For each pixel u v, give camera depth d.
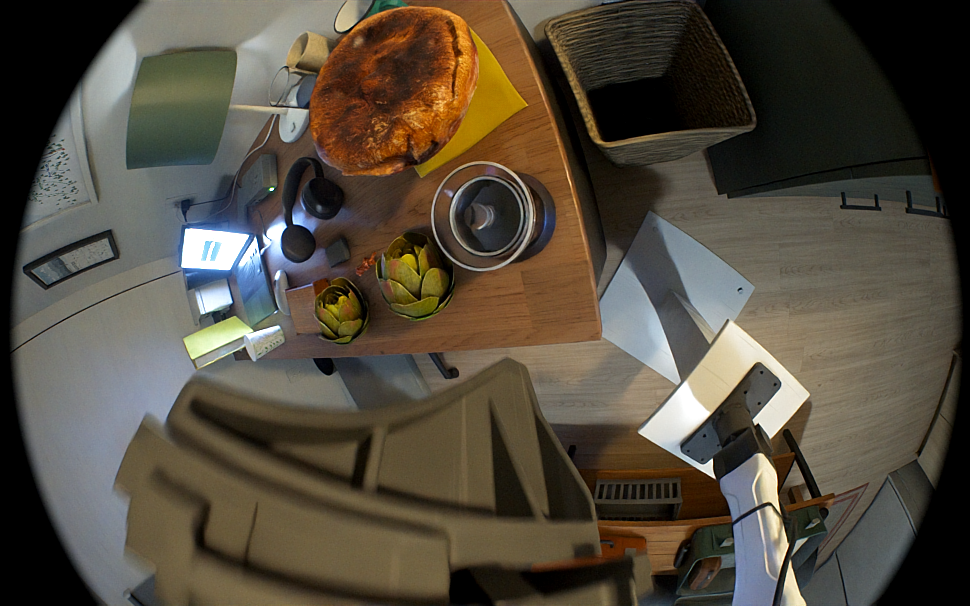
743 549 0.129
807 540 0.350
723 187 0.618
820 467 0.654
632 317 0.964
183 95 0.135
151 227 0.496
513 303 0.349
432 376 1.515
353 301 0.406
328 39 0.244
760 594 0.076
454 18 0.157
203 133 0.207
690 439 0.366
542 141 0.264
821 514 0.336
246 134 0.460
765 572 0.089
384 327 0.464
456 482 0.067
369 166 0.229
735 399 0.313
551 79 0.506
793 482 0.759
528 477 0.083
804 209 0.510
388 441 0.063
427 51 0.179
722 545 0.490
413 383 0.916
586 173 0.702
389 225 0.388
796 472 0.744
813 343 0.620
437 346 0.426
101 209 0.210
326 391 1.679
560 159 0.265
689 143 0.427
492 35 0.225
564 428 1.271
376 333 0.479
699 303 0.830
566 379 1.182
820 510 0.353
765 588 0.076
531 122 0.260
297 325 0.547
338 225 0.435
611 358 1.064
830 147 0.134
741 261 0.714
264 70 0.290
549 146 0.263
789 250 0.597
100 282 0.421
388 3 0.187
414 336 0.440
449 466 0.069
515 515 0.060
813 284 0.570
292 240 0.429
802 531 0.339
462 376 1.422
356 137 0.214
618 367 1.062
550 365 1.192
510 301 0.350
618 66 0.496
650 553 0.739
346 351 0.542
